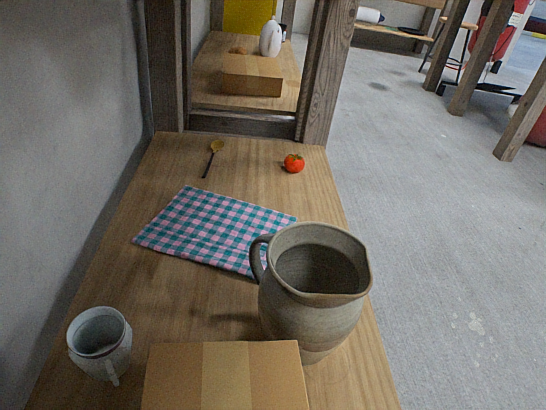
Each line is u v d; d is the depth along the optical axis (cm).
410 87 257.8
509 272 108.6
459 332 87.6
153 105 98.6
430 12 344.0
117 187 85.7
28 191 47.7
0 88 39.8
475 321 91.1
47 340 55.0
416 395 72.9
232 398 32.0
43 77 48.8
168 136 101.8
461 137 193.8
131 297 57.3
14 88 42.4
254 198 83.7
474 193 145.4
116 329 48.5
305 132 107.4
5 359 43.9
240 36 216.6
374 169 148.4
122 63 80.9
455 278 103.2
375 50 346.8
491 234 123.7
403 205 130.1
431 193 140.0
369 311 62.2
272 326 45.3
